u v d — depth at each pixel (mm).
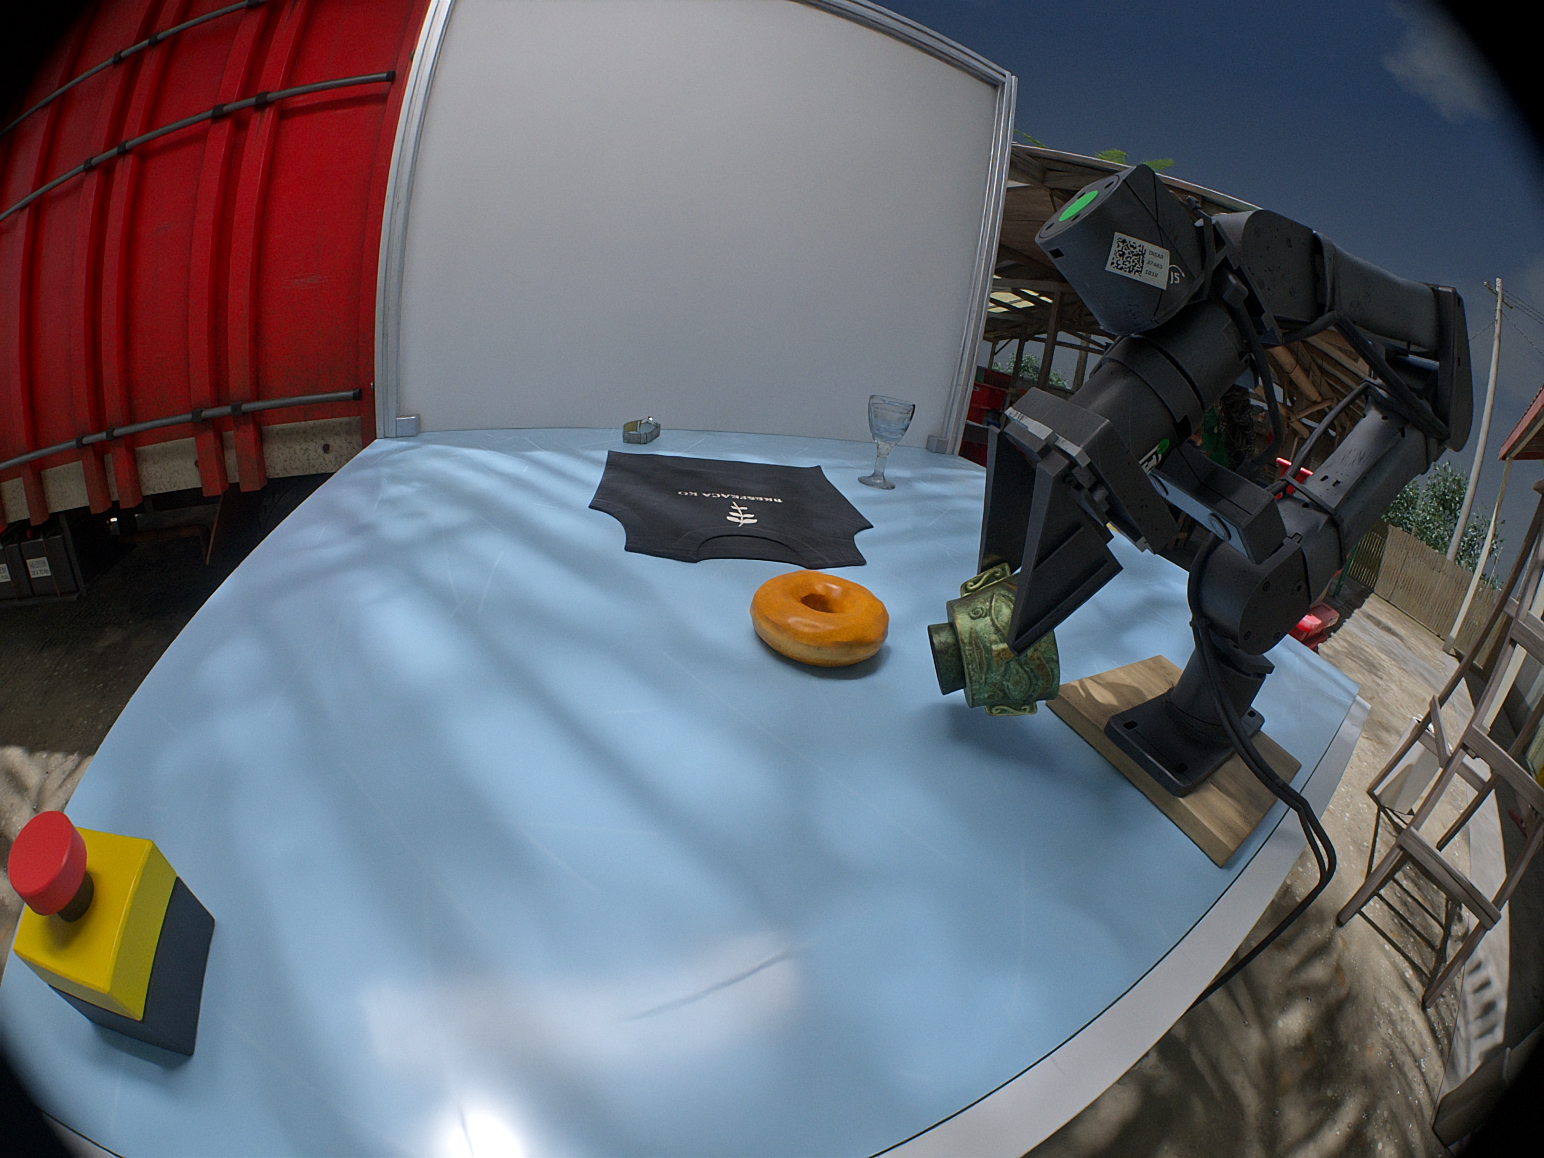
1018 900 212
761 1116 122
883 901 211
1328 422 235
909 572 552
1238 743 243
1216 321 182
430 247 720
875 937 194
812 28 719
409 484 603
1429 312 137
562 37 597
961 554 628
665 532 546
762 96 781
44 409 475
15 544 525
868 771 287
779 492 728
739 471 802
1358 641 2735
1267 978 644
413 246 705
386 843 188
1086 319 9748
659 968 171
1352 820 1042
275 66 457
